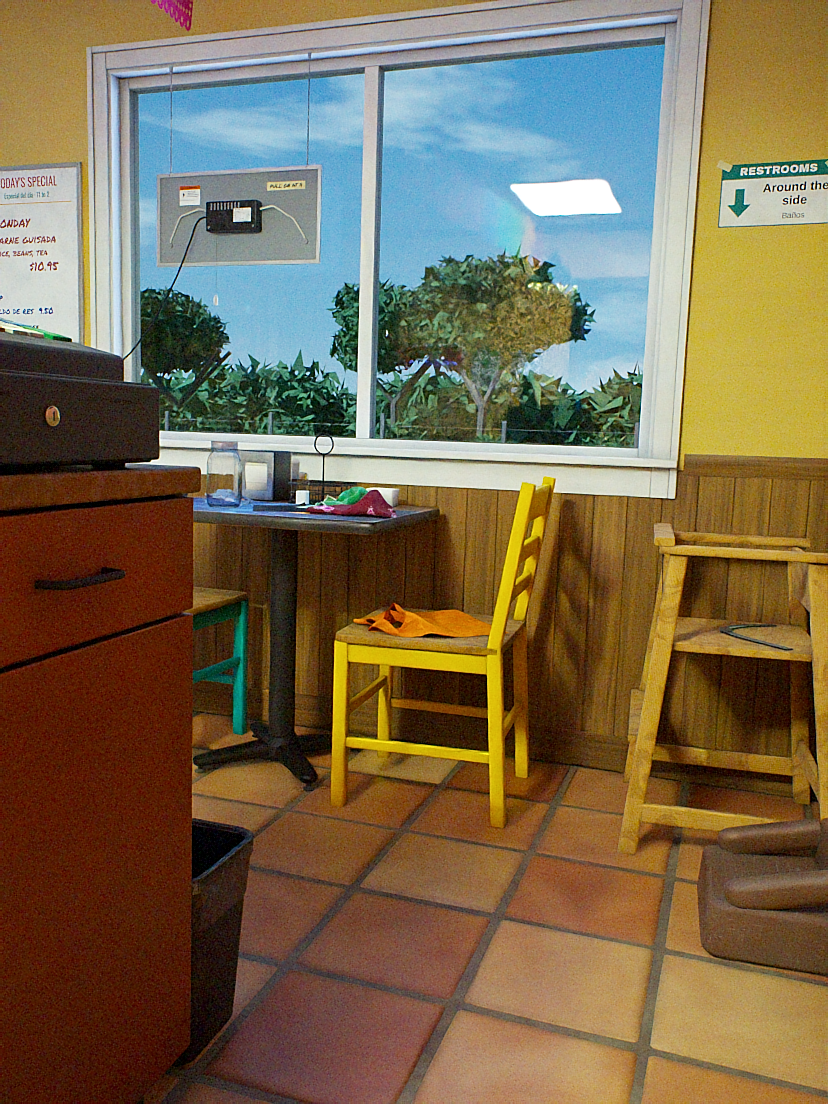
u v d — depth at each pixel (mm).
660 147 2631
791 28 2457
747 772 2685
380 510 2438
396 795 2564
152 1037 1271
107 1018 1171
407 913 1944
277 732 2752
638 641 2747
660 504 2686
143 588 1175
